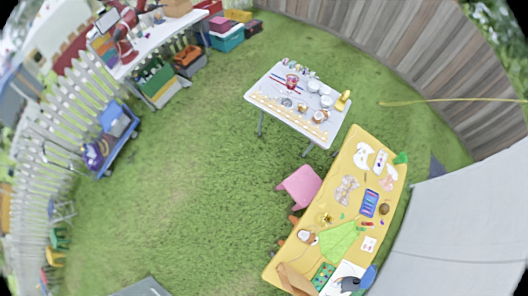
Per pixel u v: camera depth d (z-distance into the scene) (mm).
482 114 915
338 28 2014
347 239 817
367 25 1651
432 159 1518
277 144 1544
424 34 1091
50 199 791
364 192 916
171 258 1176
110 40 809
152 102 1692
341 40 2176
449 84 1261
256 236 1278
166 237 1241
